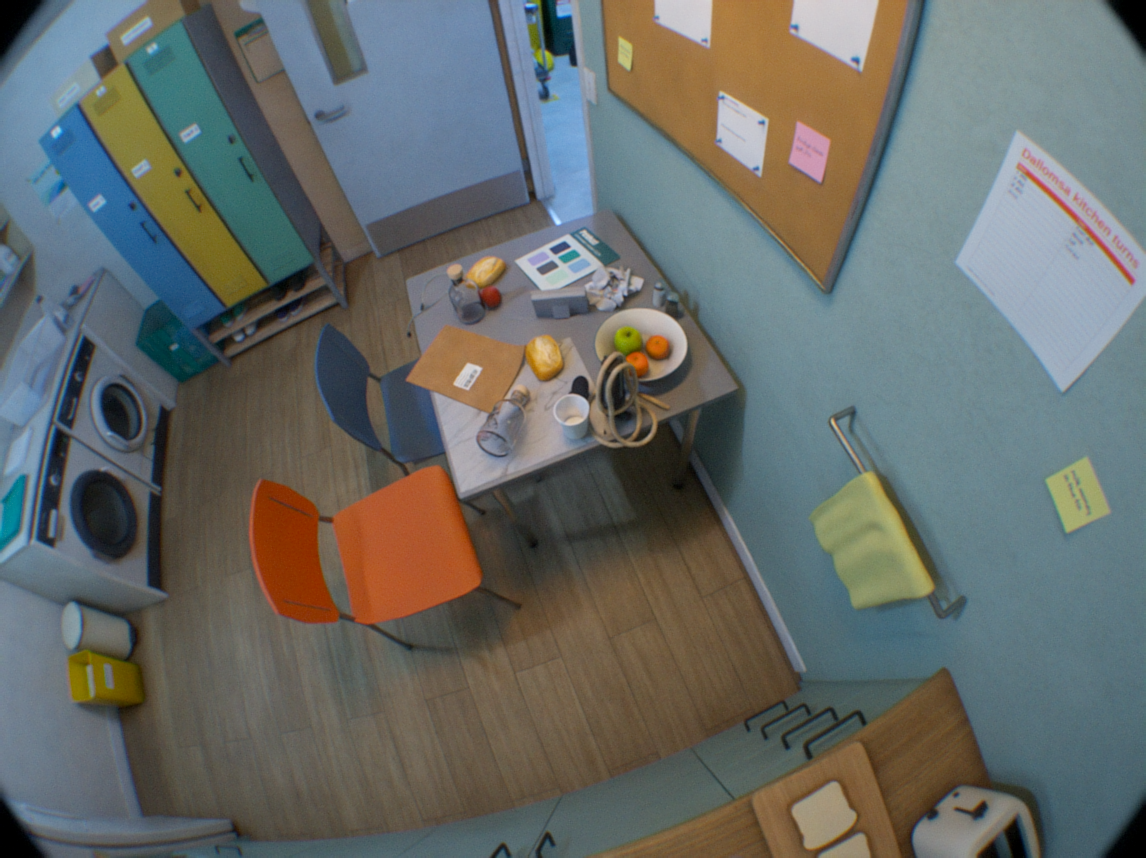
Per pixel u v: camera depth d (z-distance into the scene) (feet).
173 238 5.426
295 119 6.147
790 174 2.220
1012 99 0.868
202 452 7.147
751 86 2.118
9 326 4.479
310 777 4.540
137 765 4.354
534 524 6.012
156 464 6.873
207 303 6.671
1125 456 0.894
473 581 4.207
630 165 4.293
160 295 6.022
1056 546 1.293
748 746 3.225
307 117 6.224
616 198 5.069
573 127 10.719
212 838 3.473
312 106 5.814
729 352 4.008
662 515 5.898
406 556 4.440
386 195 7.806
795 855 1.760
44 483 3.956
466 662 5.245
